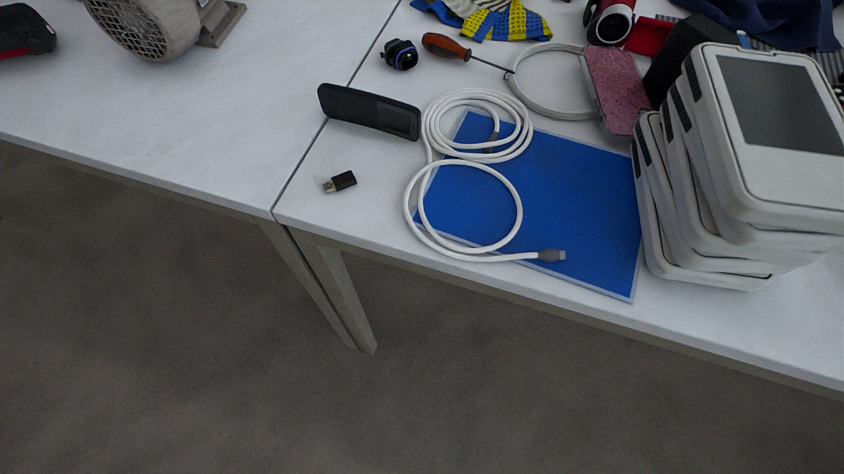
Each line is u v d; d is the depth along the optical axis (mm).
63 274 1226
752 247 305
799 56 351
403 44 524
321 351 1106
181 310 1167
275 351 1107
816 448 981
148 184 495
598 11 541
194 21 515
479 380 1065
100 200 1357
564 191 436
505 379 1066
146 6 459
